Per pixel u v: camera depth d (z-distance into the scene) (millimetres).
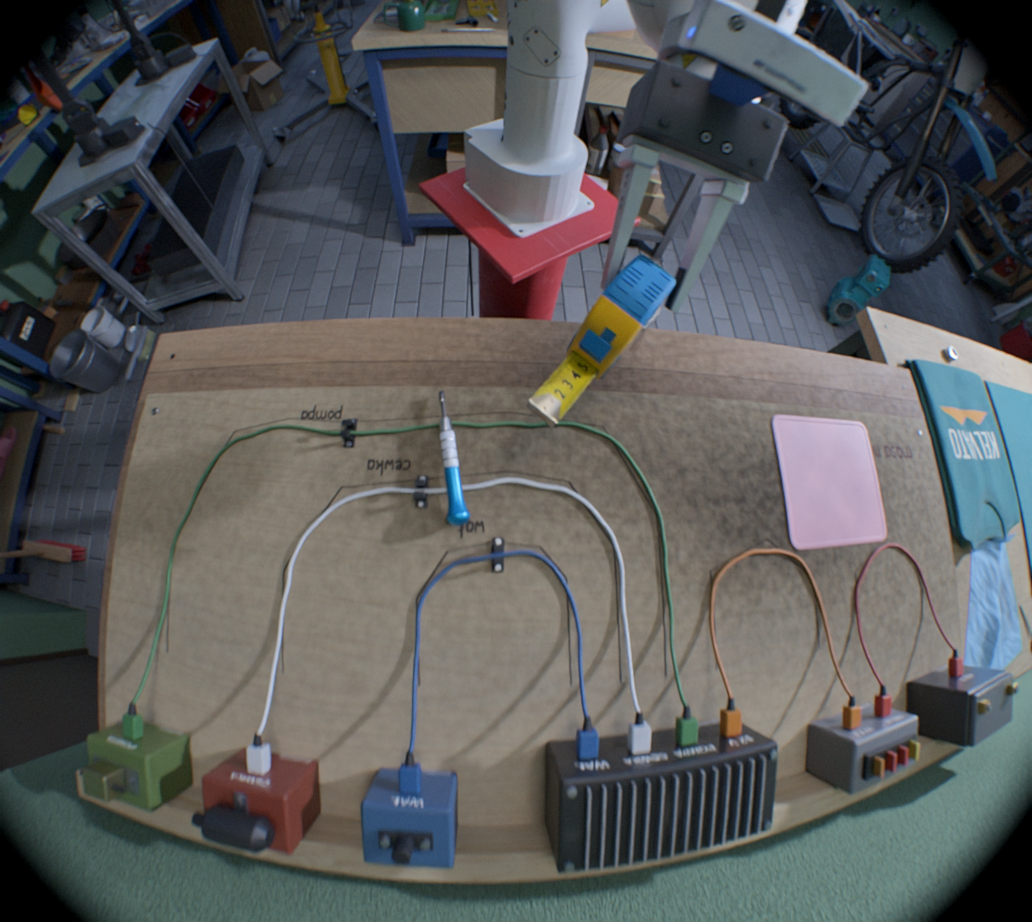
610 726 316
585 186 460
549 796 272
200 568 331
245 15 1540
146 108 820
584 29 231
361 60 2119
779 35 97
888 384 462
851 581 364
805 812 253
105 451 1221
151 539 334
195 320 1405
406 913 210
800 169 2024
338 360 414
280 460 367
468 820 285
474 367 420
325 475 366
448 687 320
